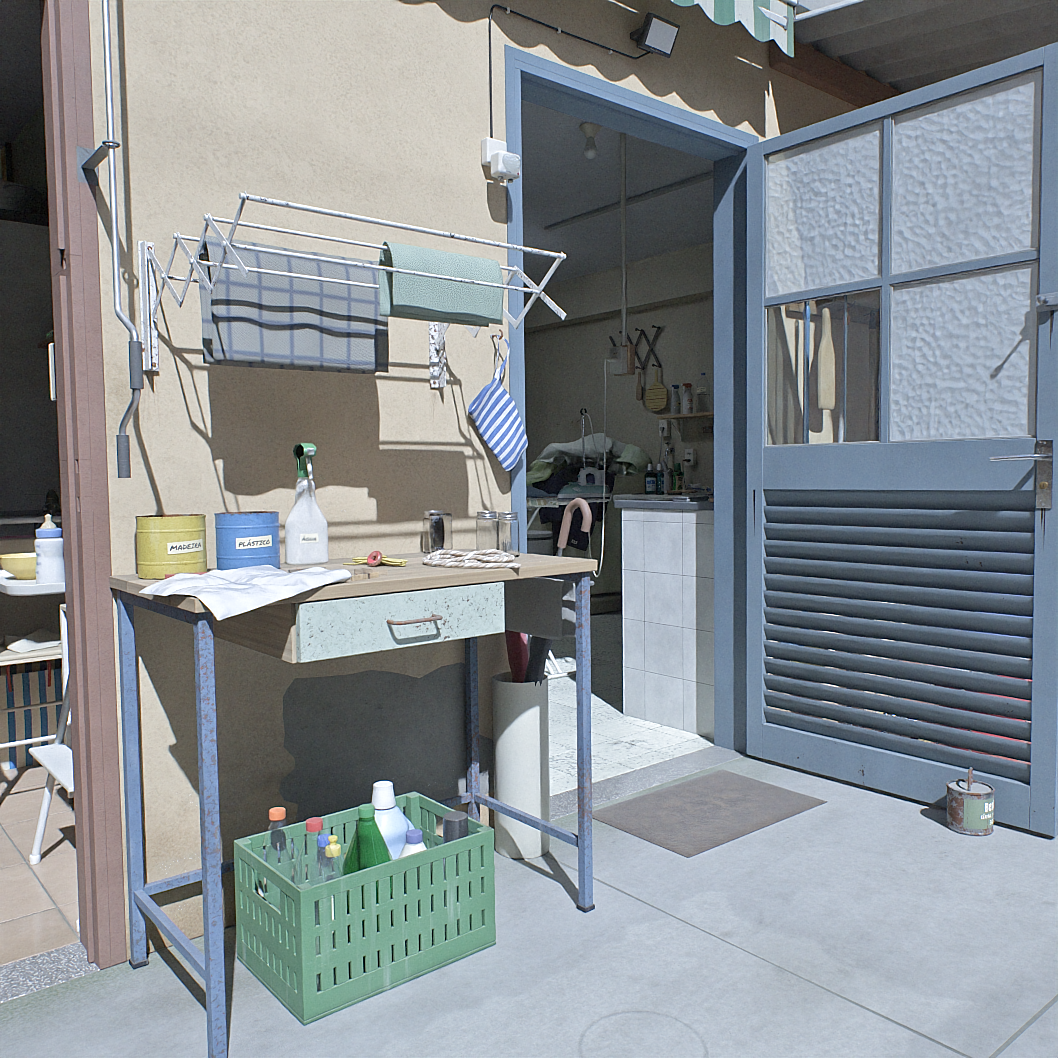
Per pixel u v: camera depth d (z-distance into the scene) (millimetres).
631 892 2182
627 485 6693
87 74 1793
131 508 1880
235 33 1983
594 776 3017
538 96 2649
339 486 2177
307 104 2094
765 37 2892
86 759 1871
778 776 2997
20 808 2795
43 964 1892
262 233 2037
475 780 2408
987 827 2489
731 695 3272
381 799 2001
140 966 1875
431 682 2361
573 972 1835
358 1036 1635
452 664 2406
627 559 3723
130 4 1845
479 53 2390
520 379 2510
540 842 2390
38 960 1909
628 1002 1730
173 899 1962
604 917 2060
